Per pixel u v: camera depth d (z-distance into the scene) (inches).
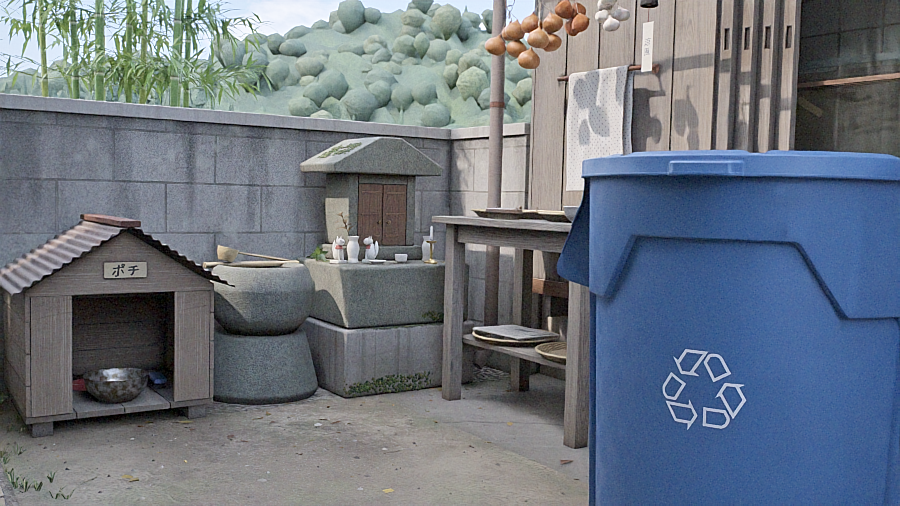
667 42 115.47
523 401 128.15
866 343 56.56
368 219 138.58
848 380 56.44
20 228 122.02
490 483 90.86
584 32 129.03
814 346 55.88
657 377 60.28
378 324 129.61
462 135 158.45
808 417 56.33
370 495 86.24
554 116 135.03
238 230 140.23
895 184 55.33
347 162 132.90
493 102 138.73
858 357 56.47
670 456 59.86
